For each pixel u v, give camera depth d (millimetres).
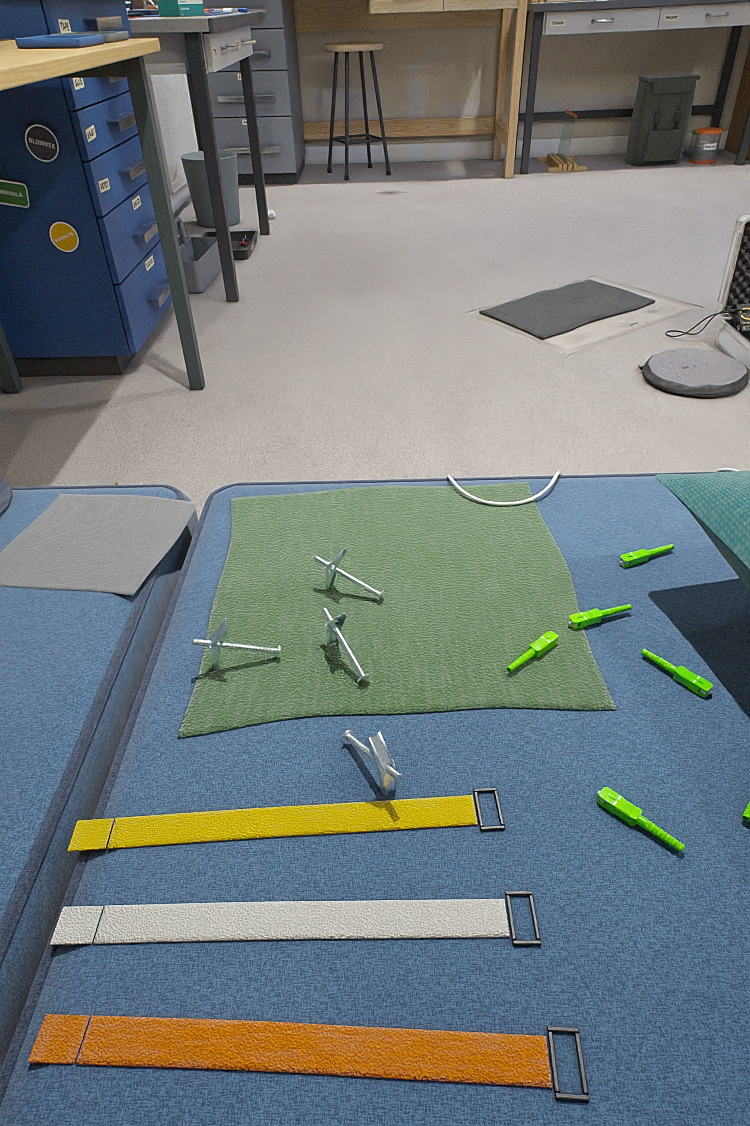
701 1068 340
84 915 401
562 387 1941
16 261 1883
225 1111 331
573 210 3504
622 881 410
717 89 4455
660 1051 345
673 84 4047
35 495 752
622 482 743
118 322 1977
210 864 424
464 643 562
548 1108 329
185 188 3905
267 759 481
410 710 509
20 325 1984
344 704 515
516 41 3776
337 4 4169
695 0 3725
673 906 398
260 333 2319
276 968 378
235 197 3392
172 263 1786
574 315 2340
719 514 515
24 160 1745
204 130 2252
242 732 500
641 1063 341
